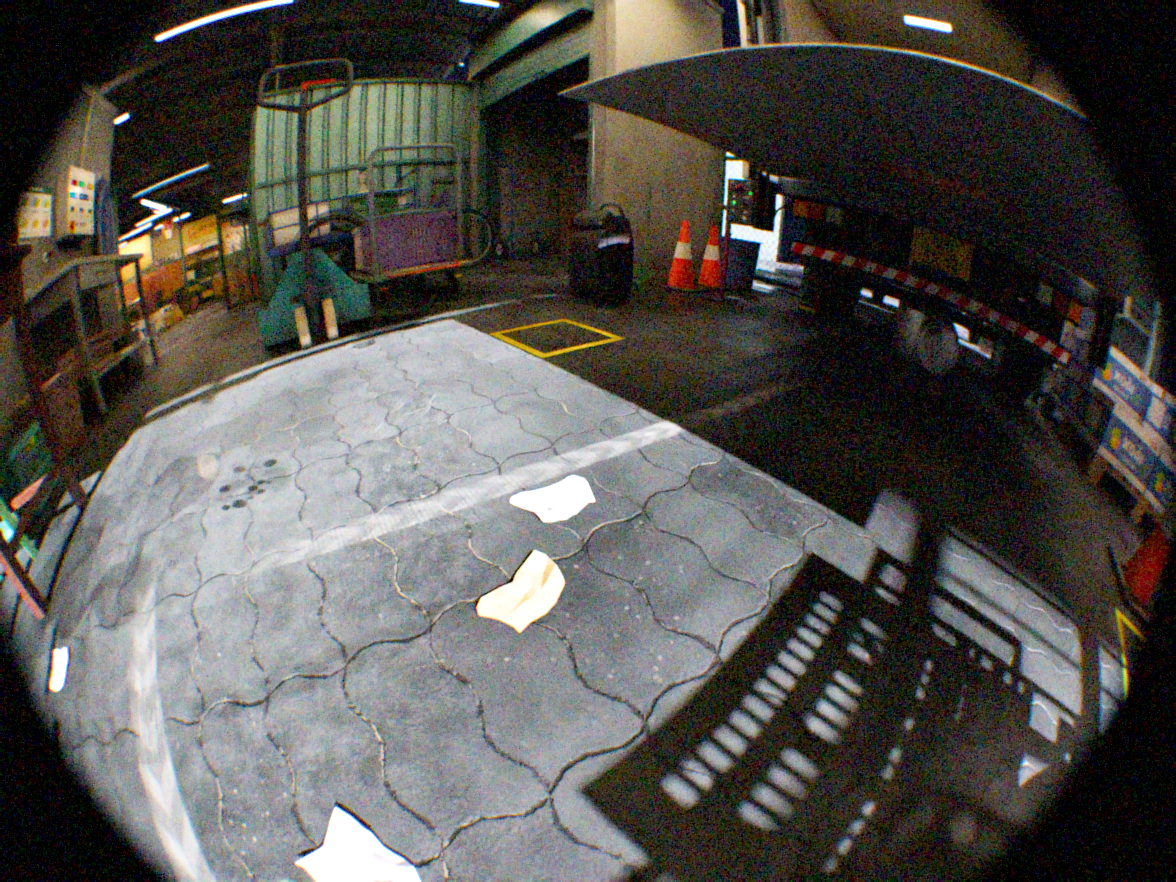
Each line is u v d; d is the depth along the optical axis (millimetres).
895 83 246
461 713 292
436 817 195
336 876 110
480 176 3437
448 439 717
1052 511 426
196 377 1143
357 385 952
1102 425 415
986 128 186
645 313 1649
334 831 150
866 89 312
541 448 696
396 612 387
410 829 179
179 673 222
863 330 1900
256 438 706
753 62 373
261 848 100
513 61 2344
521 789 231
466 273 3008
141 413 850
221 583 363
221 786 136
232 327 2099
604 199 2294
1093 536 284
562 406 840
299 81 3856
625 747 269
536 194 4117
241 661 277
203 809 98
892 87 262
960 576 371
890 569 417
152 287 3272
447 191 3481
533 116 3522
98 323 998
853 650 323
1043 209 247
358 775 213
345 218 2113
